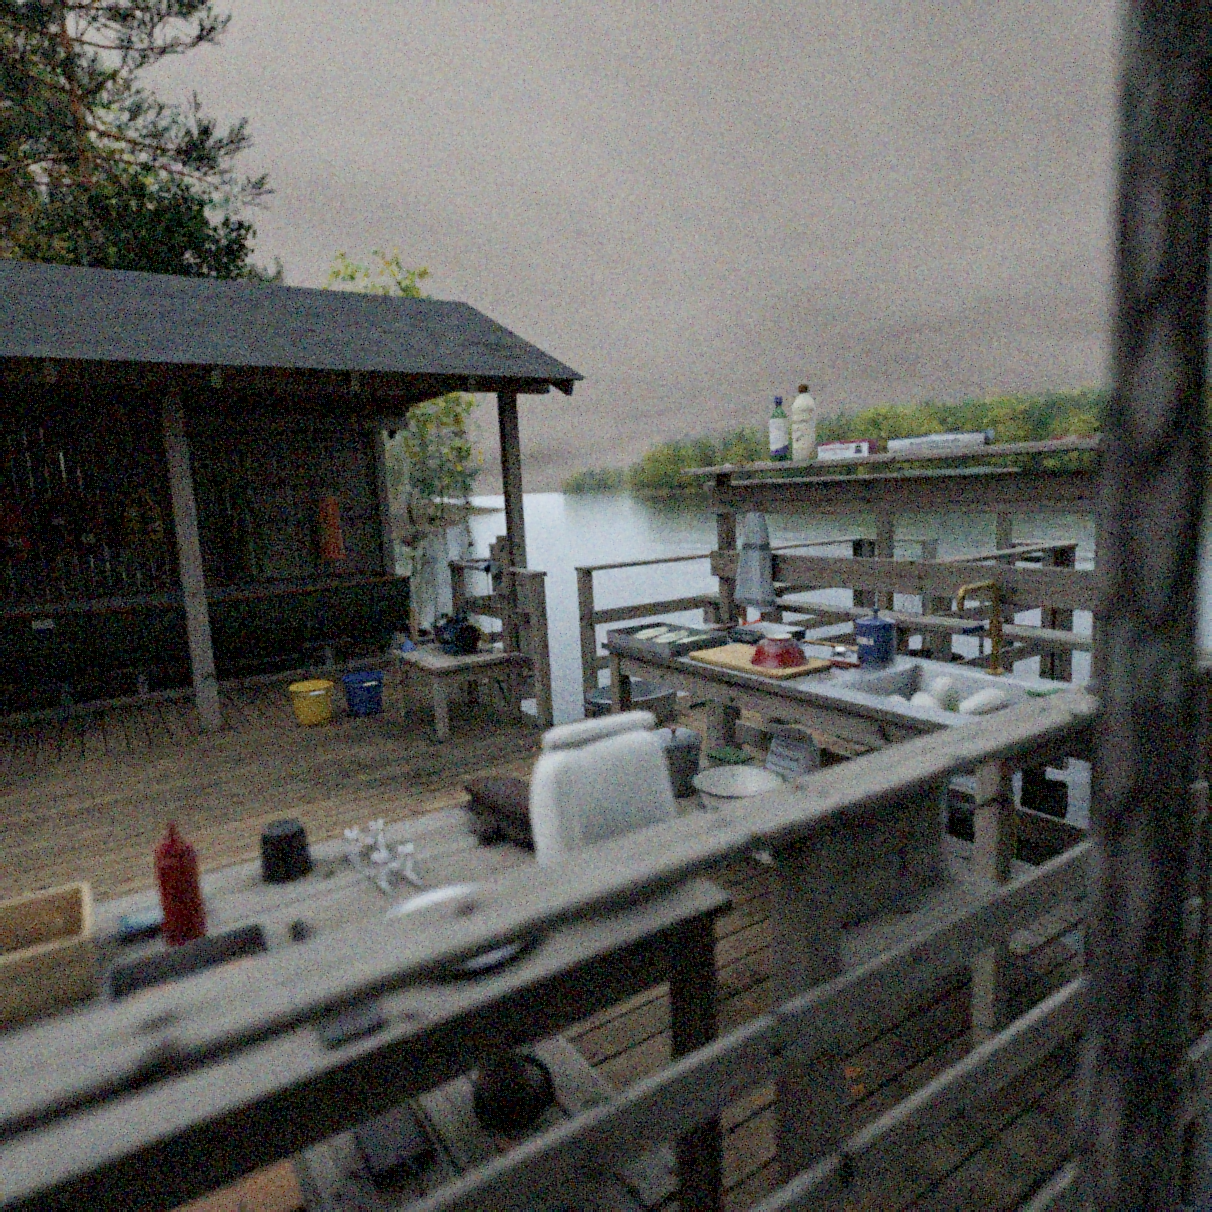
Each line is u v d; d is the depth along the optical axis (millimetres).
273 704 6013
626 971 1234
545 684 5070
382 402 8684
